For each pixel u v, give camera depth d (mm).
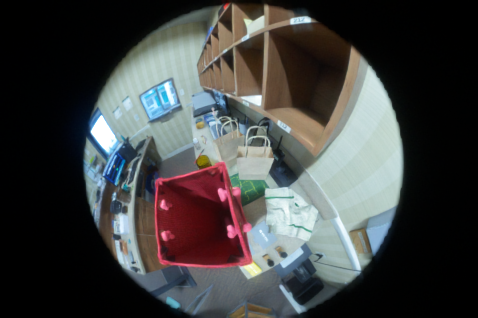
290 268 359
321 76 131
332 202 269
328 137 83
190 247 93
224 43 148
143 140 1048
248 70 198
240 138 423
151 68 381
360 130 105
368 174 101
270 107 187
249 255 51
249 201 409
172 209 99
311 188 367
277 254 251
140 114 783
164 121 1211
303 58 91
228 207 328
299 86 162
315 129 145
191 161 1708
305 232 292
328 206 277
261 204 401
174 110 1196
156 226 55
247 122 621
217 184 140
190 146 1948
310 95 200
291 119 161
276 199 410
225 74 275
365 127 85
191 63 723
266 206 393
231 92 328
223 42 142
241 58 157
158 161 1669
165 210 83
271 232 291
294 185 450
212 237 196
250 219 361
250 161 353
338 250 179
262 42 87
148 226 510
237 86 233
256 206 396
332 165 247
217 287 424
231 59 223
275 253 256
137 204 505
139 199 569
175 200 114
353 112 106
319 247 348
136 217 405
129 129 753
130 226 275
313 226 303
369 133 77
